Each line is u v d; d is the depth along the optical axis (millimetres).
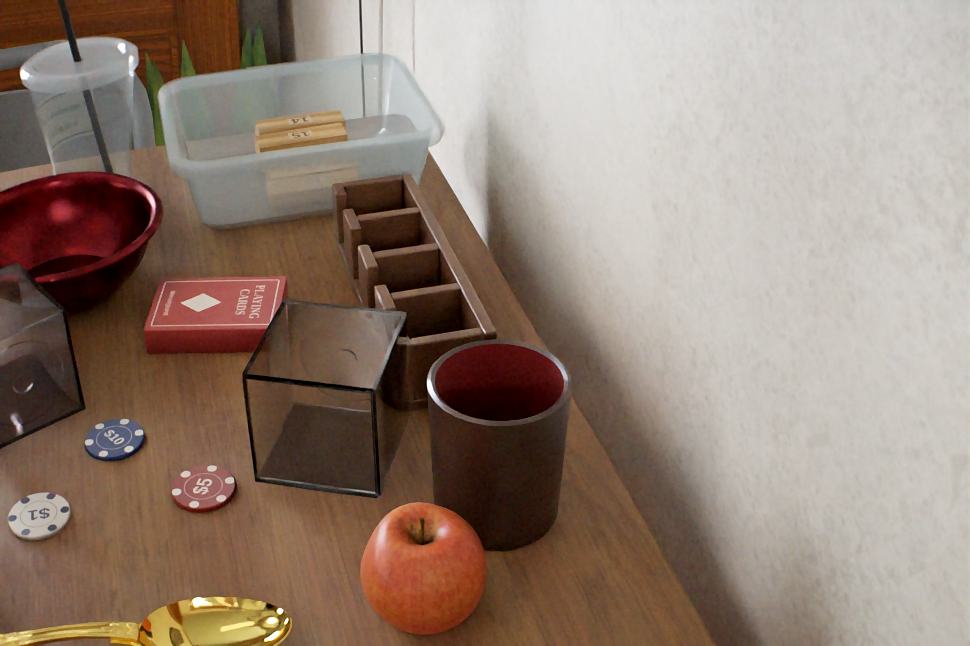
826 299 554
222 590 663
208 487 724
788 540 630
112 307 882
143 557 681
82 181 934
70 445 758
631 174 757
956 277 452
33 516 700
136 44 2072
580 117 826
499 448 643
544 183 925
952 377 466
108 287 857
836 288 544
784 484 625
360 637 639
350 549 690
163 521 705
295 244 953
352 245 880
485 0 990
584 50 796
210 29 2060
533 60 900
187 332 827
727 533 704
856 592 566
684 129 671
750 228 616
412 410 789
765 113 578
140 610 649
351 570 677
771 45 559
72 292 837
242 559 682
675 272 718
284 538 696
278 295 860
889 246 495
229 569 676
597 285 851
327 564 681
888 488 526
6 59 1175
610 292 829
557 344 960
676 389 746
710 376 694
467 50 1068
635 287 783
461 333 770
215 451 756
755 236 613
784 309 596
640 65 713
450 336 767
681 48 655
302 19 2010
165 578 669
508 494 664
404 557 610
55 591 657
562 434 665
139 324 865
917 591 513
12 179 1048
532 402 706
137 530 698
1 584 659
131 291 899
